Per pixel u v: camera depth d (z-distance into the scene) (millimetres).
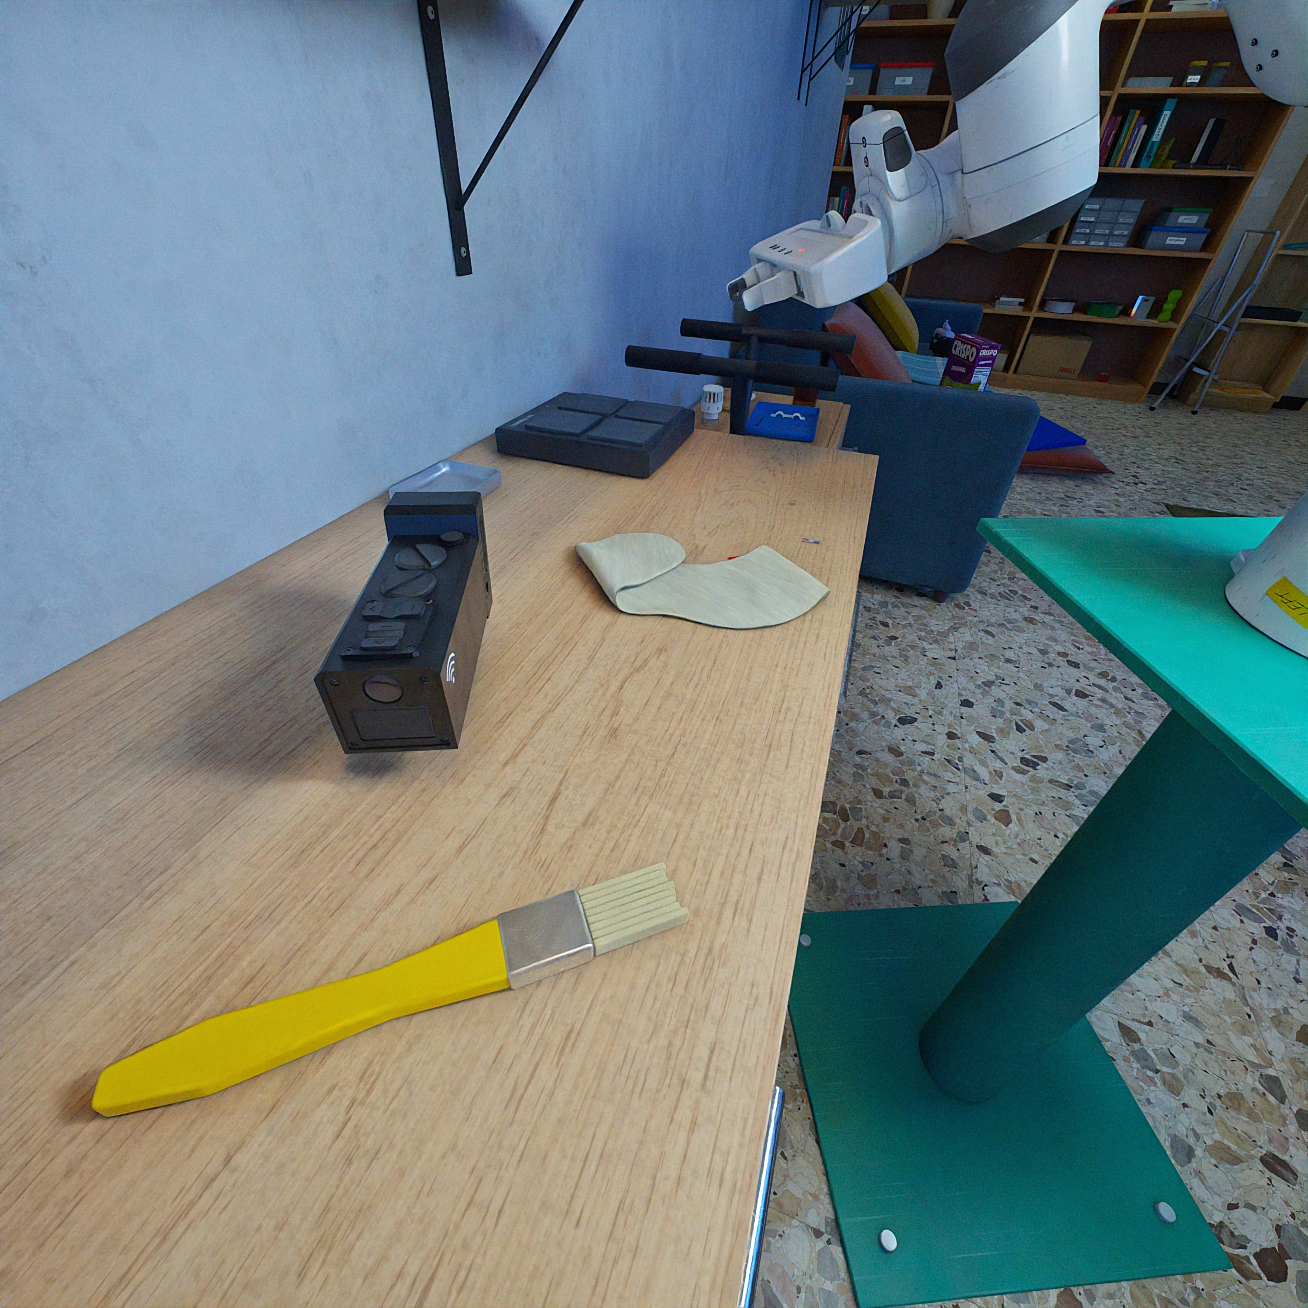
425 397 597
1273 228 3328
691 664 379
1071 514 2385
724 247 1439
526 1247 169
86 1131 186
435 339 591
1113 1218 717
